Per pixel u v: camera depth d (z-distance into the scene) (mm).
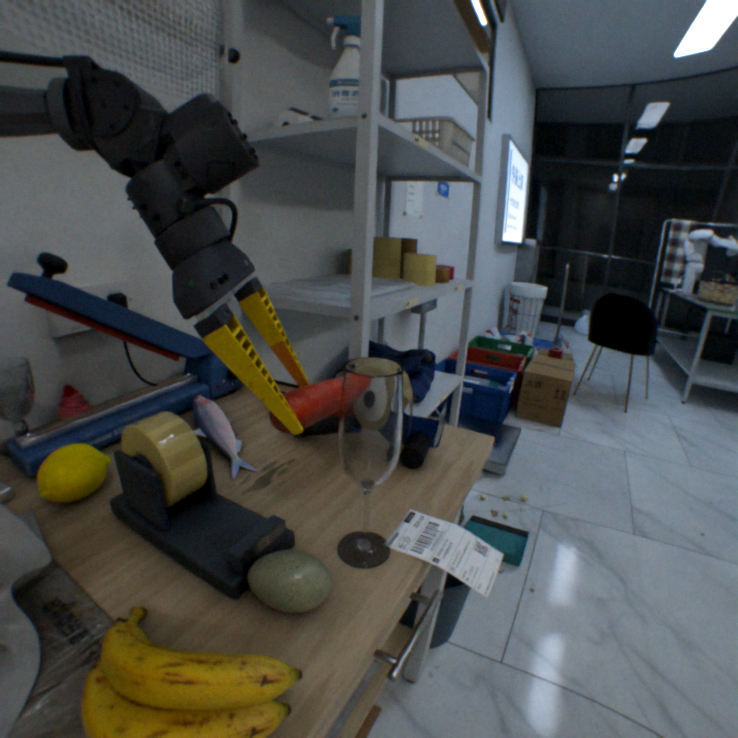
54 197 596
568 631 1056
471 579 405
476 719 830
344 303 901
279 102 1001
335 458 612
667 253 4241
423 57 1219
